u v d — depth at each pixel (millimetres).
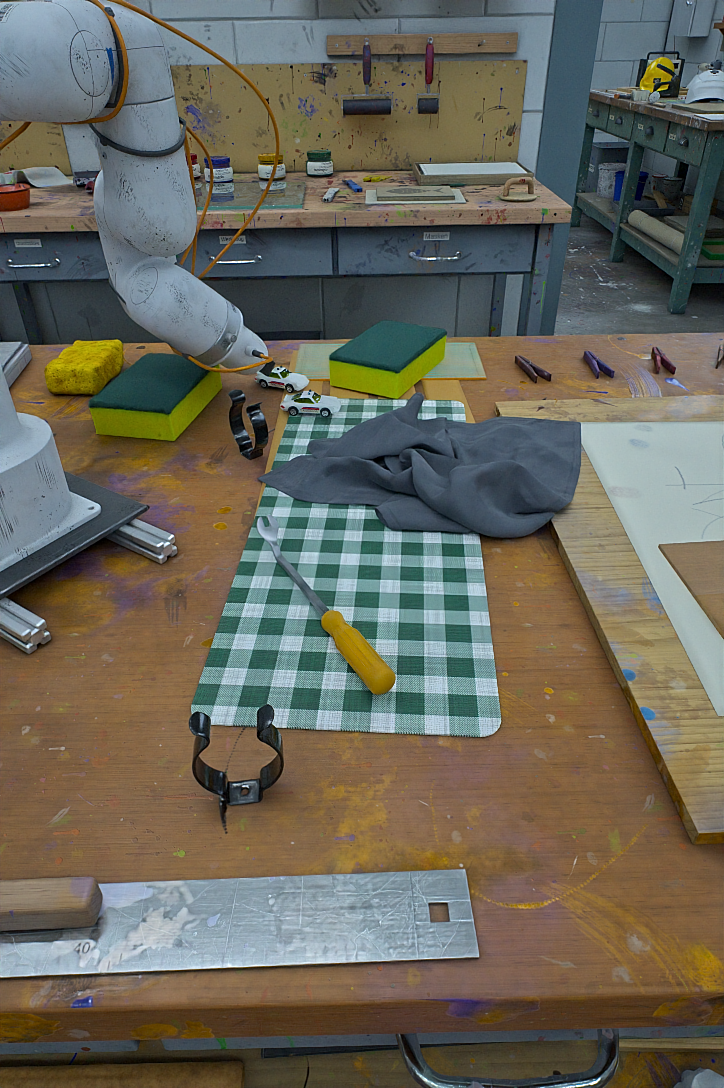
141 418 788
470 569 597
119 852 397
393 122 2301
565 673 502
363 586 581
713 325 3607
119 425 799
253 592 576
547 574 594
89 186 2072
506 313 2673
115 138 638
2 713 479
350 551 620
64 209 1917
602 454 734
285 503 685
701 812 399
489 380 923
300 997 336
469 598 567
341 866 388
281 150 2342
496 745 453
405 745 454
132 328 2681
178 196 679
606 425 787
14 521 562
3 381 552
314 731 464
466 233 1934
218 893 374
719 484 683
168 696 490
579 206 5272
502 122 2306
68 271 1974
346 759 445
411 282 2601
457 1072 861
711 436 763
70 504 624
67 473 687
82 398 893
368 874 381
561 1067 864
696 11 4891
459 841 399
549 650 521
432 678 498
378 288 2611
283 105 2268
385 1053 878
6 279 1983
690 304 3884
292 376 899
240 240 1934
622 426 784
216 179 2187
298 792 426
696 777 418
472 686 491
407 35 2157
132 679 503
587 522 634
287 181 2233
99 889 365
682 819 406
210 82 2229
